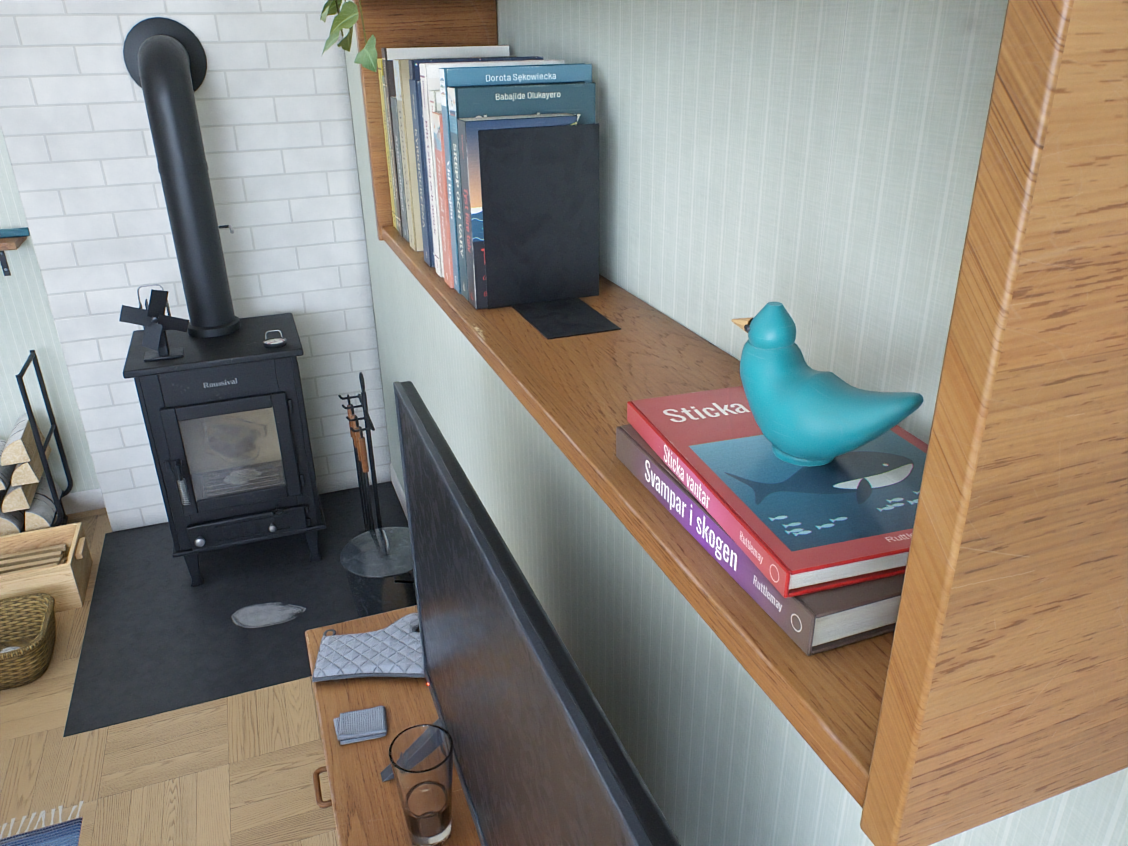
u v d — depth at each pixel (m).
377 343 2.966
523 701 0.786
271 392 2.434
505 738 0.895
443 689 1.291
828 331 0.600
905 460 0.469
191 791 1.900
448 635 1.155
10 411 2.821
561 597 1.336
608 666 1.175
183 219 2.361
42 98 2.359
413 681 1.554
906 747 0.288
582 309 0.846
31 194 2.437
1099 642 0.300
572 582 1.269
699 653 0.889
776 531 0.406
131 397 2.747
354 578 2.240
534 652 0.702
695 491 0.462
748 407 0.537
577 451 0.570
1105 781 0.444
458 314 0.844
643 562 0.994
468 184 0.804
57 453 2.924
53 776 1.944
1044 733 0.310
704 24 0.687
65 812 1.854
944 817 0.308
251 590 2.576
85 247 2.536
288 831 1.801
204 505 2.473
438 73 0.884
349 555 2.284
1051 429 0.246
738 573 0.426
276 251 2.731
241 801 1.873
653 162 0.808
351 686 1.545
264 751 2.002
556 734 0.691
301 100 2.588
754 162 0.652
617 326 0.796
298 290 2.802
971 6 0.445
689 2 0.703
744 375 0.475
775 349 0.464
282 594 2.555
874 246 0.543
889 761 0.298
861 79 0.529
